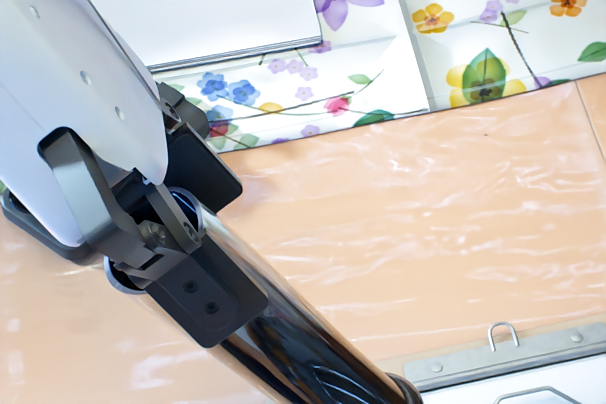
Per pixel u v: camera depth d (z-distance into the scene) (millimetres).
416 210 847
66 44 549
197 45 914
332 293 821
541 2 922
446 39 911
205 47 913
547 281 816
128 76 590
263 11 926
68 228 565
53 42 542
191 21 925
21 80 538
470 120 879
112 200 540
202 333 594
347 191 857
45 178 553
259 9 927
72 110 545
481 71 896
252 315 594
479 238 834
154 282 581
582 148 863
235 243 629
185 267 572
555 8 919
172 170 662
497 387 777
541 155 862
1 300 833
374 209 849
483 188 852
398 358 793
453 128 876
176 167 661
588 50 899
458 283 819
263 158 874
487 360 788
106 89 557
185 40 917
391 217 846
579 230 833
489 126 876
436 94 888
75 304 829
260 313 634
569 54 898
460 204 847
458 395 776
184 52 912
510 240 832
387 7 929
